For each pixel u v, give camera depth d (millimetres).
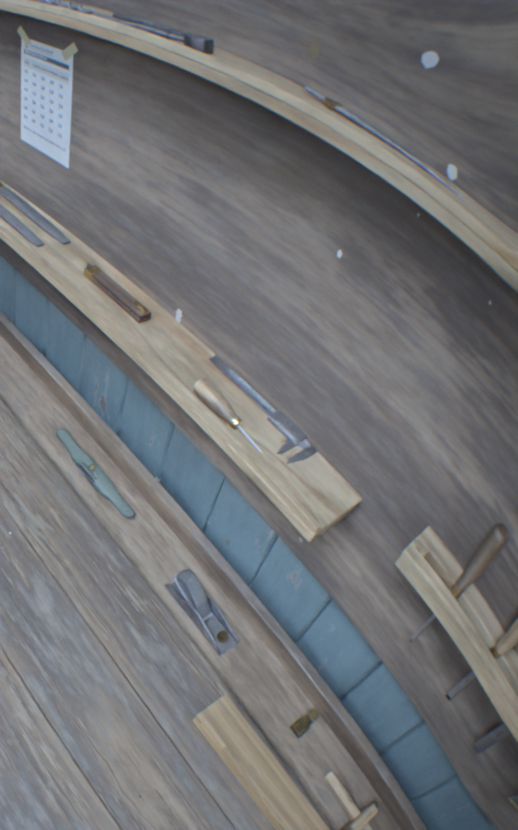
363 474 775
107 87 882
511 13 352
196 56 574
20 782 901
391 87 456
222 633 1069
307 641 1040
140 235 996
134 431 1307
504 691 534
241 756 888
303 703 1001
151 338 979
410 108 451
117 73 845
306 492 797
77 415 1390
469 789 674
